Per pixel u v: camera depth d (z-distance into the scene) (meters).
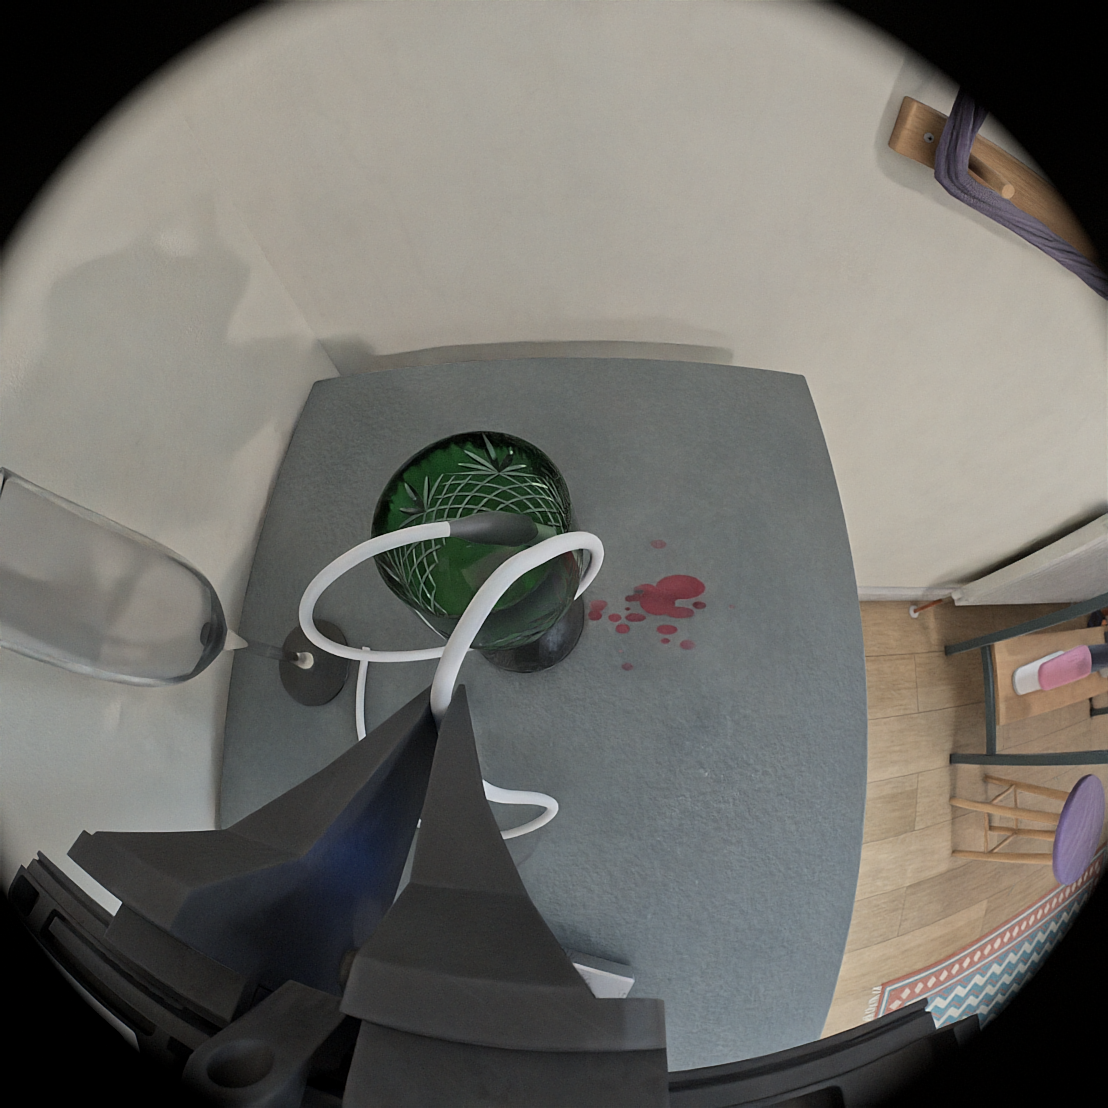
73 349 0.118
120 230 0.118
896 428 0.410
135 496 0.185
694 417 0.288
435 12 0.096
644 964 0.176
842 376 0.356
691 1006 0.161
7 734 0.086
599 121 0.172
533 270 0.295
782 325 0.315
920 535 0.676
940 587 0.980
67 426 0.127
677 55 0.120
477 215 0.246
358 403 0.320
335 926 0.051
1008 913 0.615
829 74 0.102
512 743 0.228
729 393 0.293
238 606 0.288
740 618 0.239
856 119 0.124
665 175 0.205
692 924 0.182
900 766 0.917
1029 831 0.581
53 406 0.115
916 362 0.307
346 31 0.097
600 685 0.234
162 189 0.132
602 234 0.259
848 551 0.246
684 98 0.148
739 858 0.193
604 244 0.267
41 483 0.116
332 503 0.290
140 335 0.163
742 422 0.284
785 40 0.091
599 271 0.293
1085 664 0.610
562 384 0.306
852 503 0.601
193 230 0.174
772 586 0.244
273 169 0.181
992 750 0.722
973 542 0.668
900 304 0.253
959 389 0.317
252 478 0.298
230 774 0.229
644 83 0.143
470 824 0.058
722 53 0.112
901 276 0.227
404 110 0.160
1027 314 0.192
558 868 0.202
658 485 0.272
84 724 0.139
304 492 0.296
